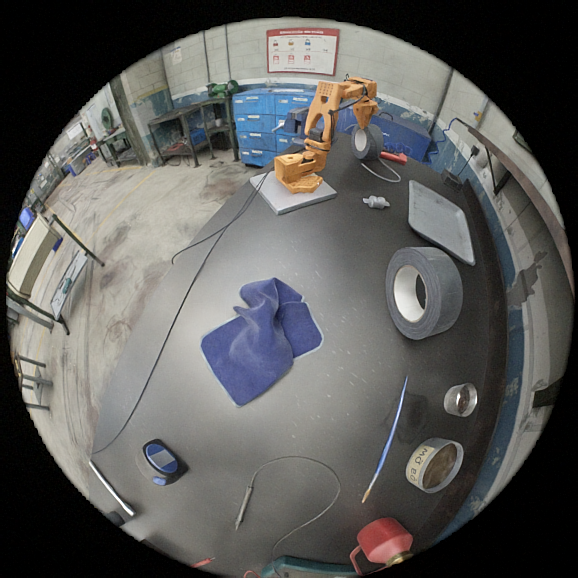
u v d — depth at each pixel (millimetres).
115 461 179
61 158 2874
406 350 284
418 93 730
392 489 188
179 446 217
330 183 441
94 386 948
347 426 240
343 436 234
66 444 605
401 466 206
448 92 515
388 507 171
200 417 240
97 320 1168
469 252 357
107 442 193
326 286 326
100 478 139
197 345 283
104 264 1384
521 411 122
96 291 1276
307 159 359
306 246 357
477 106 259
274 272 334
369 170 480
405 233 383
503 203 285
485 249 363
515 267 245
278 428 240
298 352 280
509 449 101
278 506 184
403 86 743
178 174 1926
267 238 363
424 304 316
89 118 1322
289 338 285
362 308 312
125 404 233
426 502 160
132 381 251
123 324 1170
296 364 277
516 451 82
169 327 293
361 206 409
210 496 184
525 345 175
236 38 564
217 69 988
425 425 232
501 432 144
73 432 707
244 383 253
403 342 289
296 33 497
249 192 421
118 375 252
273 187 405
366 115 355
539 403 85
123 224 1604
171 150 1896
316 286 325
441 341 288
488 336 288
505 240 288
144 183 1926
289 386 264
